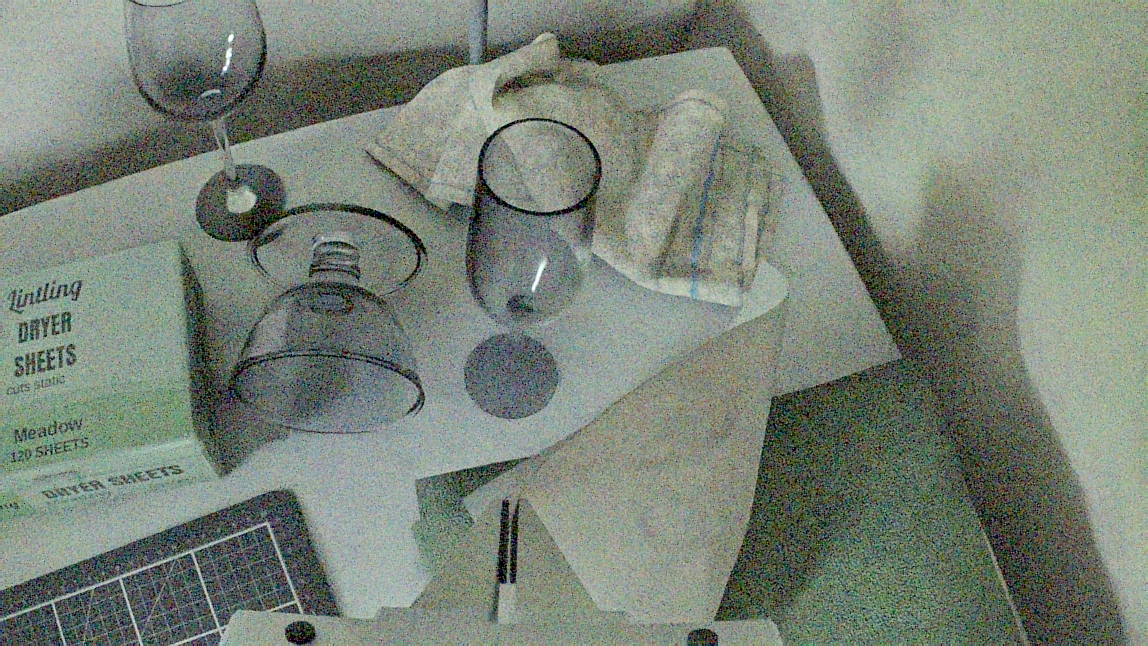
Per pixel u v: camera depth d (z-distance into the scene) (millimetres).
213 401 541
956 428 646
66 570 484
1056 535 553
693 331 607
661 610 385
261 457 536
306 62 752
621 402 298
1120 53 402
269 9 681
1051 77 459
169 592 489
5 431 454
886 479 468
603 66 705
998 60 498
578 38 850
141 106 715
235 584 497
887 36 597
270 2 675
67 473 456
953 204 585
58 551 490
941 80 557
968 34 516
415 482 490
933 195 604
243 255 595
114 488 494
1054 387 529
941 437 488
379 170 637
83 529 499
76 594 479
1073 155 462
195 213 606
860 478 469
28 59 611
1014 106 498
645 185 615
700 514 379
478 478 495
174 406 475
